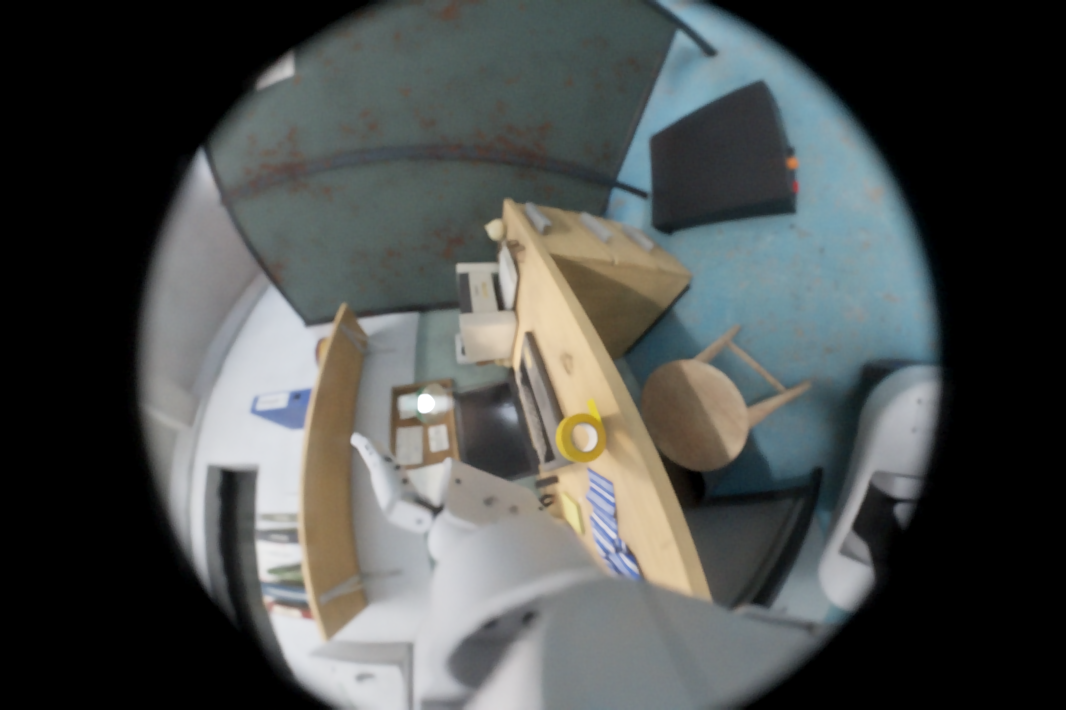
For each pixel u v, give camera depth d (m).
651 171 0.609
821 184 0.180
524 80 0.334
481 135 0.468
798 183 0.241
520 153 0.554
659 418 0.494
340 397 0.595
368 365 0.804
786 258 0.361
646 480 0.188
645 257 0.584
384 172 0.460
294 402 0.427
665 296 0.709
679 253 0.726
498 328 0.610
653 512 0.178
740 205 0.374
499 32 0.180
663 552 0.159
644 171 0.747
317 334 0.808
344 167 0.381
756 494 0.427
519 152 0.550
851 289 0.206
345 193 0.452
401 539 0.492
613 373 0.253
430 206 0.628
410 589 0.405
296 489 0.445
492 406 0.631
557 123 0.479
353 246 0.625
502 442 0.567
